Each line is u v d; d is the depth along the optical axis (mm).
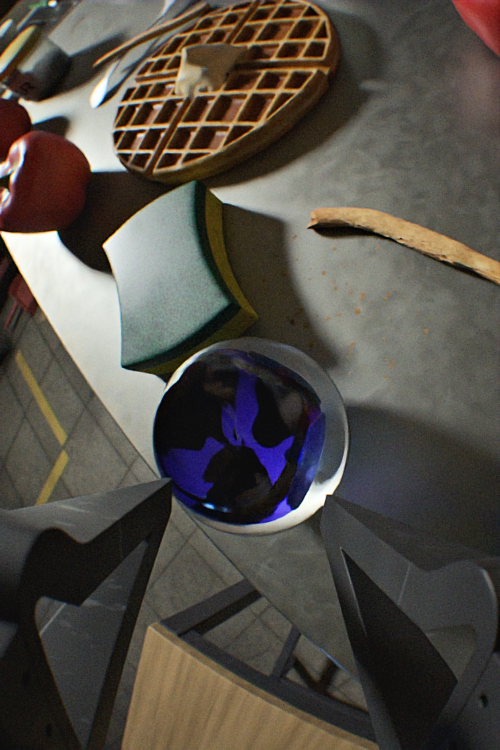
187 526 1183
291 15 228
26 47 281
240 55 228
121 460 1290
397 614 88
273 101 210
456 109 194
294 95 207
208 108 233
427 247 181
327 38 213
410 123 201
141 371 216
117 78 300
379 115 207
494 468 170
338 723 307
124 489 91
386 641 81
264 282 215
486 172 185
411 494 180
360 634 84
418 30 207
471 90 192
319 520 191
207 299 192
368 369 193
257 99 220
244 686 322
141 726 347
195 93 234
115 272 216
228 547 204
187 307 195
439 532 174
